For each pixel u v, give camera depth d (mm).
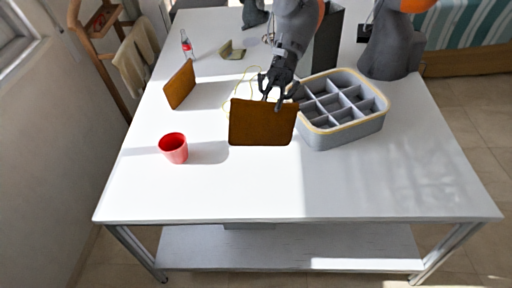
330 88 1314
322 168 1108
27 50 1385
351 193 1030
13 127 1283
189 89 1452
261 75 908
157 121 1352
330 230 1466
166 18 2037
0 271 1246
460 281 1495
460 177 1037
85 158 1723
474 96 2315
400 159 1106
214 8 2044
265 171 1120
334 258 1378
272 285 1543
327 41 1299
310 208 1005
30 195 1355
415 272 1349
